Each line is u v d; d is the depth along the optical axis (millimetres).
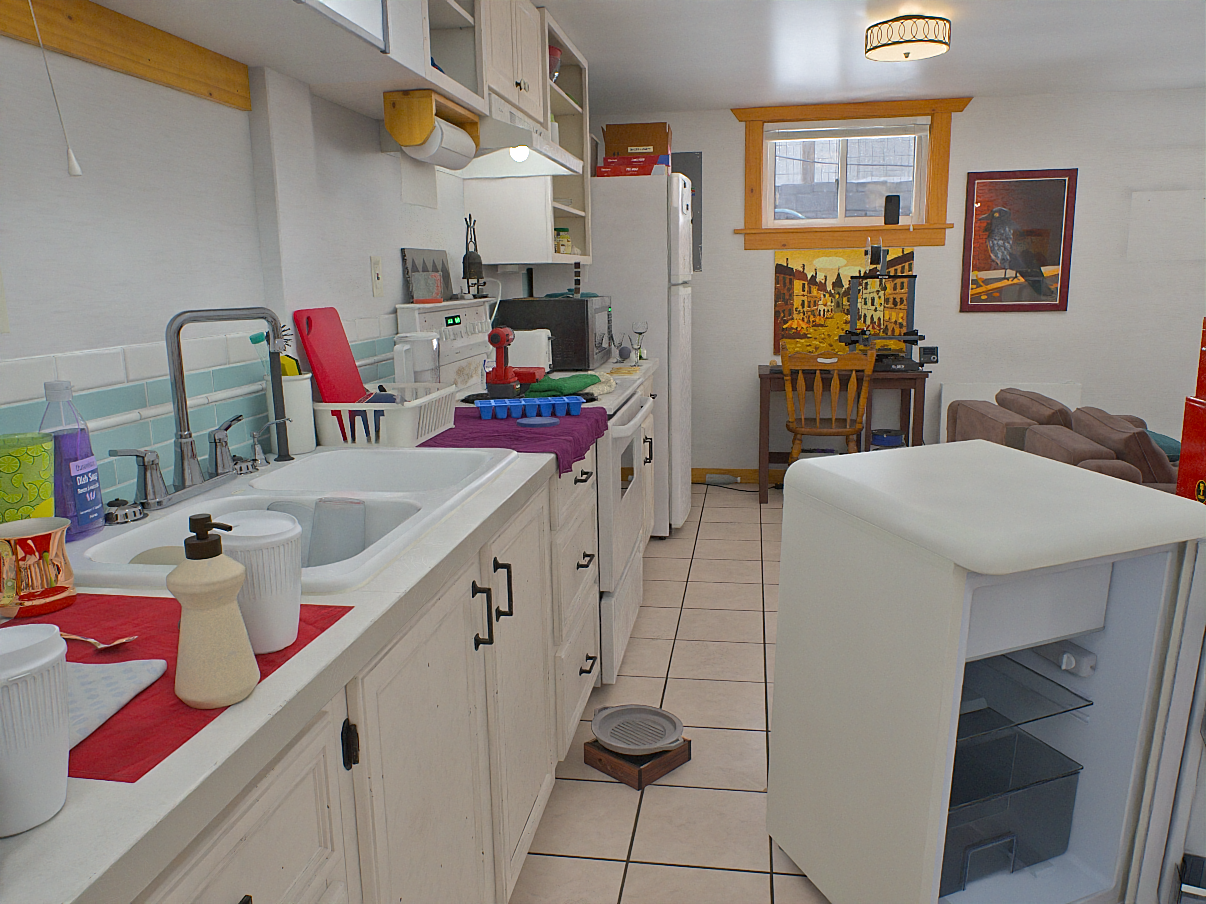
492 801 1688
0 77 1300
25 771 639
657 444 4390
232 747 767
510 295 4048
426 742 1310
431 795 1334
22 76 1338
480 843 1560
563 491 2250
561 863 2045
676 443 4377
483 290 3641
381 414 2048
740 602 3637
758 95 4891
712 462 5696
